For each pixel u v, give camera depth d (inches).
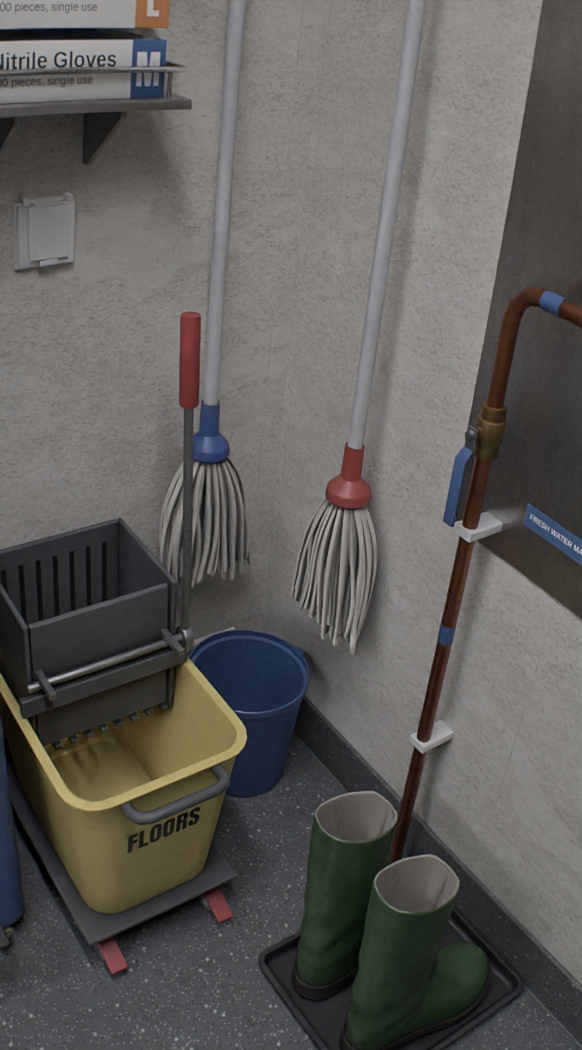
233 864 62.37
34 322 51.54
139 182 51.36
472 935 58.75
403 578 58.56
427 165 49.01
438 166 48.37
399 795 63.96
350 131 53.39
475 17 43.77
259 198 56.51
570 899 51.87
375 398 57.03
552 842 52.23
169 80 43.62
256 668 70.37
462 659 55.55
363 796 50.70
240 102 52.63
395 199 48.60
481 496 48.34
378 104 50.94
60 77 40.83
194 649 66.81
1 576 55.18
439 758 59.38
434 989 51.21
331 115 54.43
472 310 48.82
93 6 40.16
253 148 54.60
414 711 60.53
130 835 50.12
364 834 52.12
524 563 49.50
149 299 55.31
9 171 46.63
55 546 56.62
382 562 59.98
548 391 45.61
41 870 59.85
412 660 59.57
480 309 48.33
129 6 41.17
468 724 56.32
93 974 54.02
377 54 50.02
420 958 46.27
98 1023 51.35
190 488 51.43
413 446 55.12
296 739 72.99
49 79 40.57
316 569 58.93
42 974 53.49
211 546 64.41
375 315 51.66
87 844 49.35
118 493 60.49
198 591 68.74
